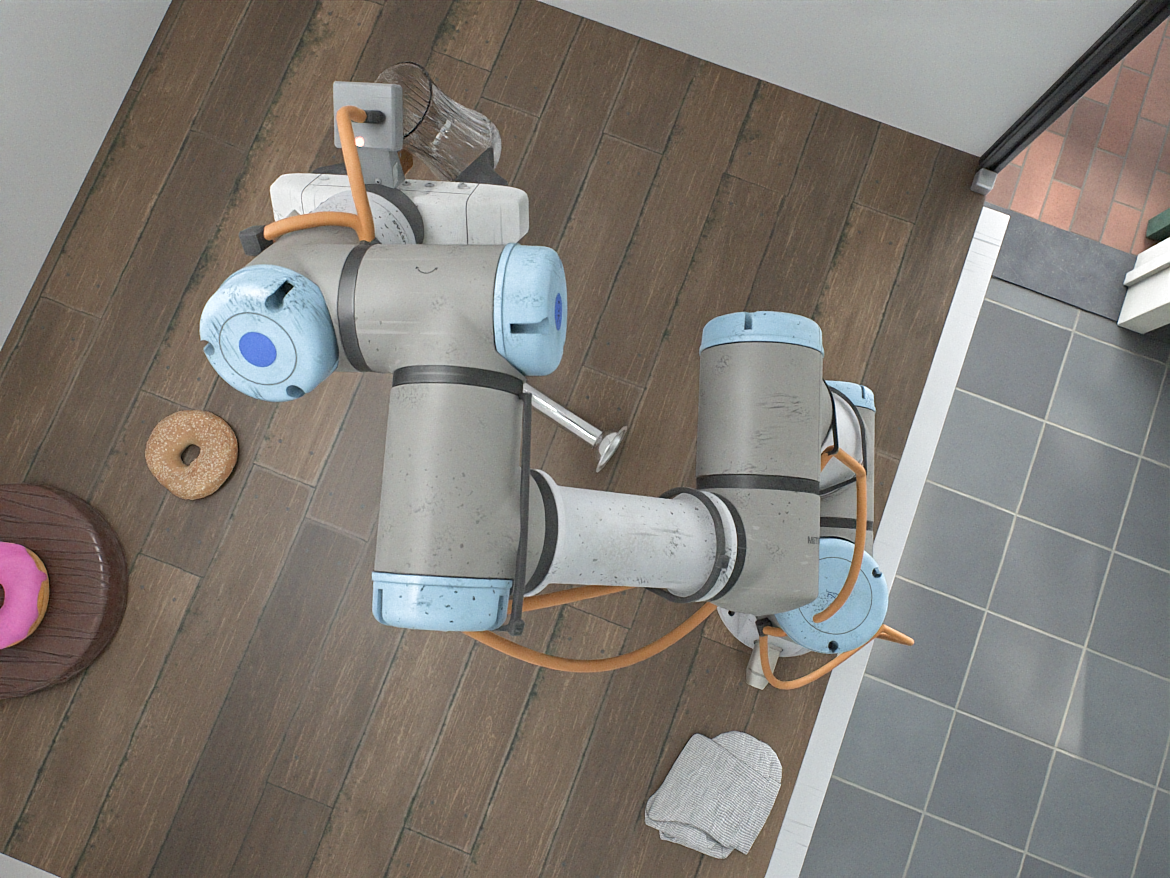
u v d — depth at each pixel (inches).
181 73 39.97
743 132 39.85
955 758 70.54
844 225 39.25
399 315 16.93
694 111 39.97
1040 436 74.44
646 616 36.66
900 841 69.57
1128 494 73.80
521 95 39.99
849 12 34.04
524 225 23.36
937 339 38.54
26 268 37.71
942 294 38.84
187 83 39.90
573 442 37.70
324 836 35.26
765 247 39.06
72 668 34.71
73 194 38.84
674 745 35.92
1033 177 77.83
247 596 36.61
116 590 35.46
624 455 37.64
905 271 38.97
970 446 74.25
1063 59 32.33
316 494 37.25
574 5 40.03
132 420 37.63
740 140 39.79
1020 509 73.52
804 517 21.35
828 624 28.74
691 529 19.91
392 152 21.35
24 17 32.90
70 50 35.66
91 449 37.43
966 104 36.68
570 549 17.83
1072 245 76.78
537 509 17.21
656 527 19.29
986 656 71.73
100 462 37.35
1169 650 71.96
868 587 28.93
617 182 39.43
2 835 35.14
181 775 35.54
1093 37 30.83
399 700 36.06
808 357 21.95
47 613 34.63
